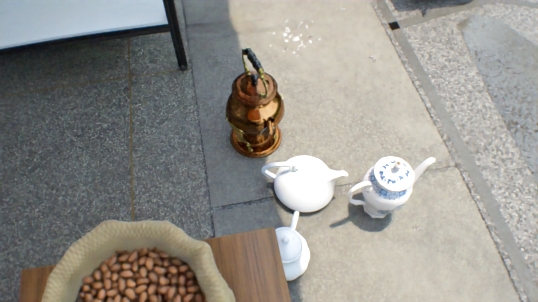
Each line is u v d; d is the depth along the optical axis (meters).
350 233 1.157
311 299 1.059
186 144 1.326
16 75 1.499
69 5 1.361
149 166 1.281
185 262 0.476
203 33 1.615
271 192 1.229
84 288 0.450
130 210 1.199
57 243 1.144
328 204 1.206
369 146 1.318
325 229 1.164
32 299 0.617
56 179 1.257
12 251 1.129
